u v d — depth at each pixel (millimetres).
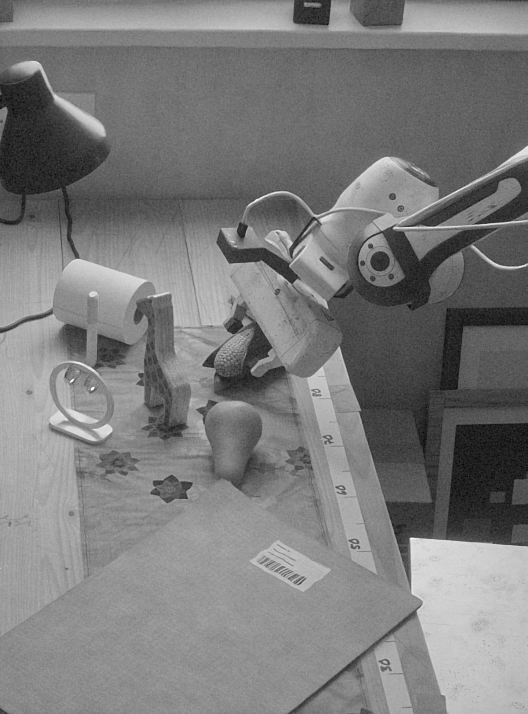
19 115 2021
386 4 2583
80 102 2609
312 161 2722
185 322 2425
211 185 2723
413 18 2632
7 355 2331
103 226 2624
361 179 2198
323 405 2285
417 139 2723
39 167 2021
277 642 1907
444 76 2669
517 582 2251
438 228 2021
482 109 2707
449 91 2684
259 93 2647
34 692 1821
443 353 2926
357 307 2879
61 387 2280
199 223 2649
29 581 1970
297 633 1921
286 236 2306
